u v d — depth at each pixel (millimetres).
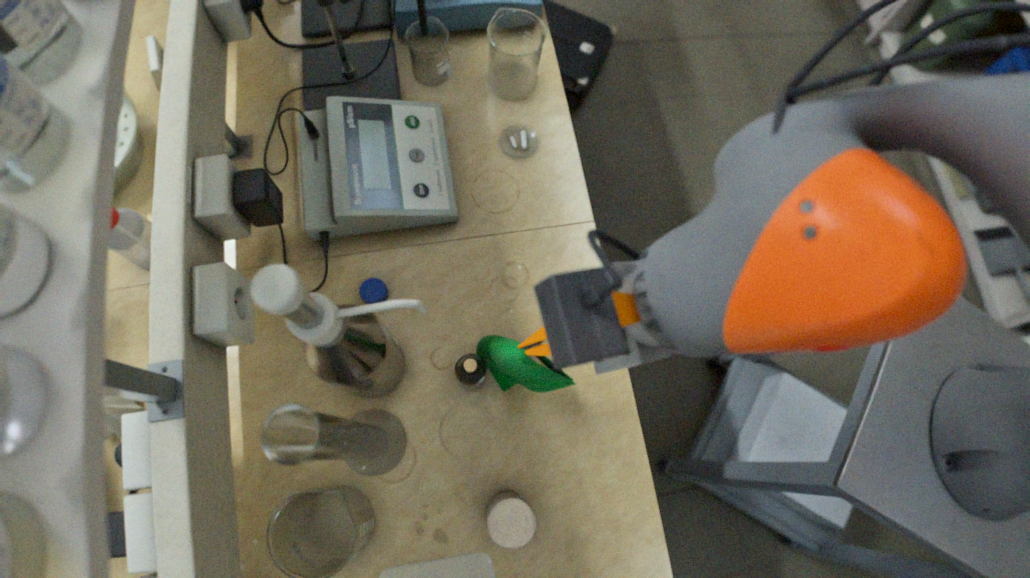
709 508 1466
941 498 706
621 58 1874
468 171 810
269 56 849
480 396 717
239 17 724
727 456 1294
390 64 838
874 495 703
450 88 850
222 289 579
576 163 825
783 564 1433
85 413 259
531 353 554
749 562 1430
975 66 1895
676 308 372
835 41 350
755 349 358
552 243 786
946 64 1881
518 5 838
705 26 1944
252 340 635
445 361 728
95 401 269
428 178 762
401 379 717
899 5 1770
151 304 555
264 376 707
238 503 660
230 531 577
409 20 829
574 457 703
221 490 575
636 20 1929
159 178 596
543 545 670
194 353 567
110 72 317
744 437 1272
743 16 1974
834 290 286
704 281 349
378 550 656
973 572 705
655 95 1839
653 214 1709
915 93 297
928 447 726
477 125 834
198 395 561
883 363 759
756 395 1341
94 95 310
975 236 1662
